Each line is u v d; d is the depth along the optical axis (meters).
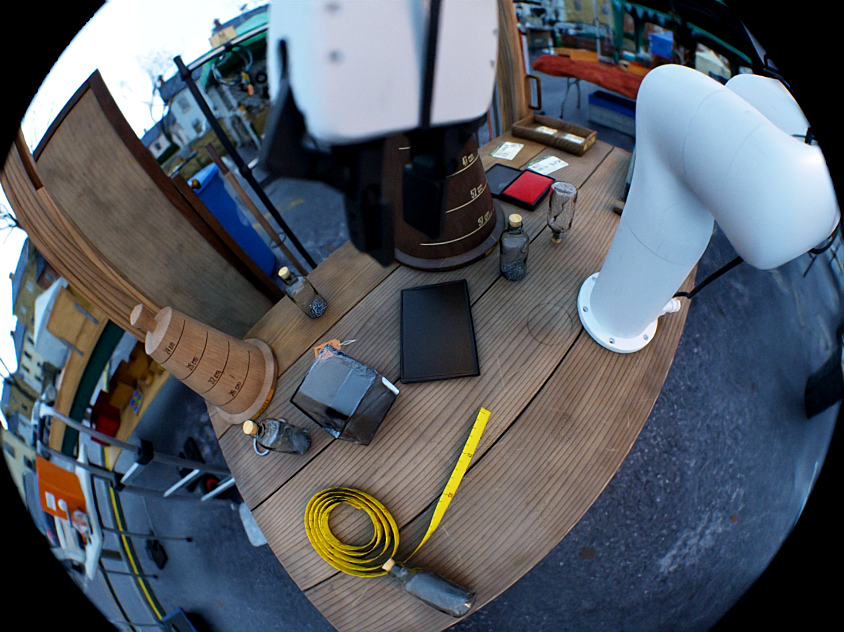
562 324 0.322
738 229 0.065
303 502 0.274
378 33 0.054
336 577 0.211
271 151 0.076
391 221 0.126
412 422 0.306
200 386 0.285
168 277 0.627
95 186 0.286
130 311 0.262
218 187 1.238
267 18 2.342
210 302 0.805
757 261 0.059
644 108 0.111
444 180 0.135
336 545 0.230
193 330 0.275
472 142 0.310
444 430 0.292
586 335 0.305
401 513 0.250
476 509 0.236
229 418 0.347
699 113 0.062
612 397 0.256
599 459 0.226
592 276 0.333
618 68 1.318
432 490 0.258
